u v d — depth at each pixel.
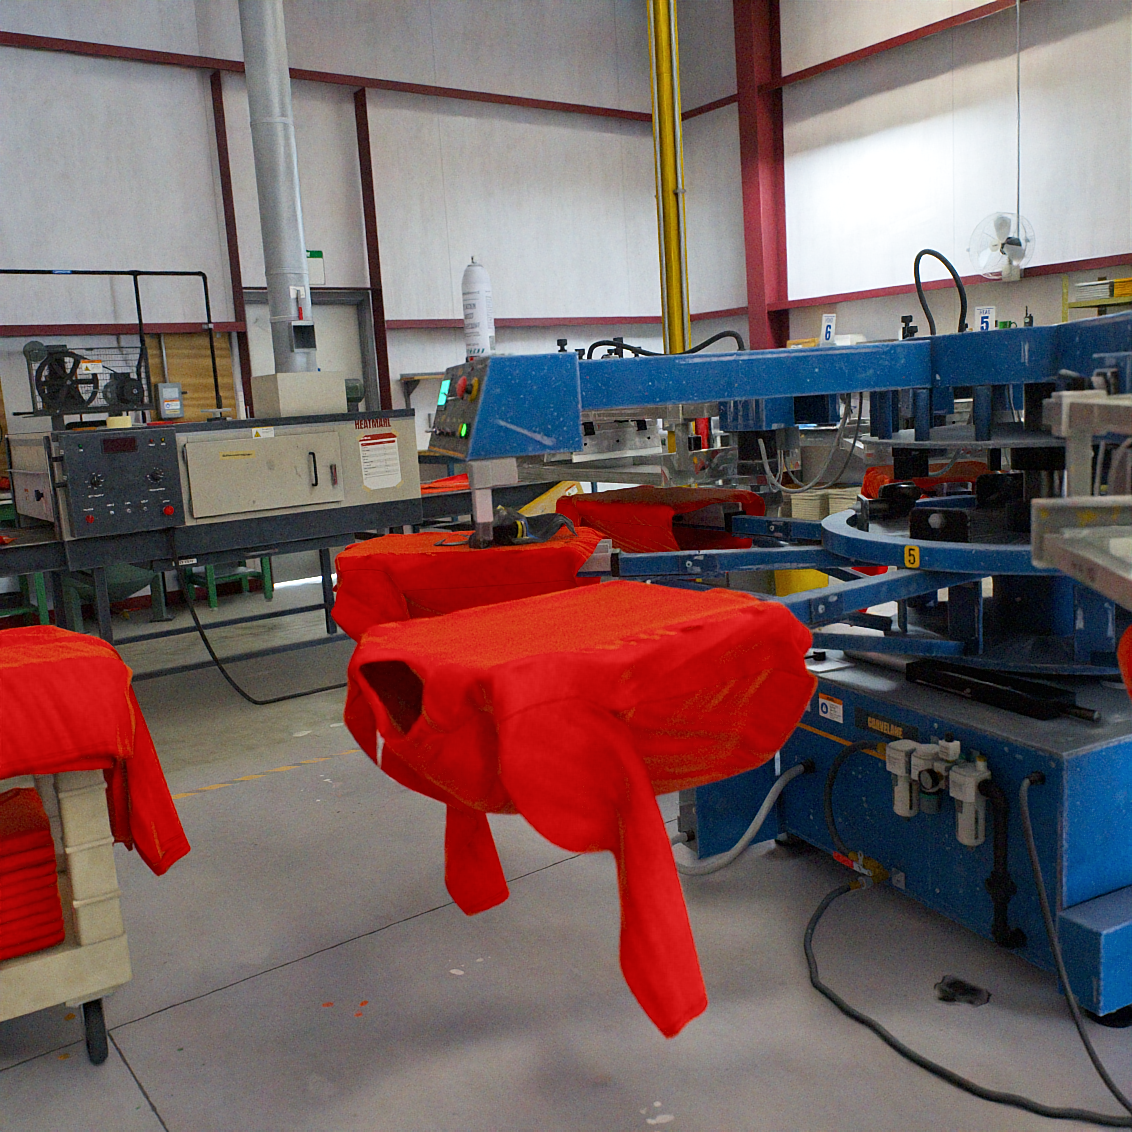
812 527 3.189
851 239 8.480
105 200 7.092
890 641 2.277
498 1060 2.119
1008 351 2.289
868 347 2.401
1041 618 2.552
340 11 7.919
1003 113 7.353
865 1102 1.928
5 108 6.710
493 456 2.063
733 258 9.497
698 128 9.615
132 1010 2.383
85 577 4.584
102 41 7.001
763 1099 1.954
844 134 8.397
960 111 7.601
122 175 7.140
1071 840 2.116
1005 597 2.614
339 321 8.175
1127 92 6.699
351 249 8.124
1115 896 2.156
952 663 2.582
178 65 7.288
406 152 8.321
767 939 2.512
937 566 2.279
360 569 2.670
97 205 7.066
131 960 2.604
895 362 2.421
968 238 7.686
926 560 2.297
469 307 2.420
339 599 2.677
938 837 2.407
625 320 9.458
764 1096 1.962
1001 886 2.169
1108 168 6.852
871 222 8.312
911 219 8.030
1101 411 1.469
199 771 3.957
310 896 2.884
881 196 8.209
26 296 6.867
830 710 2.701
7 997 2.042
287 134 5.100
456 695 1.499
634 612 1.811
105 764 2.008
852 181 8.398
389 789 3.647
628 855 1.562
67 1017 2.370
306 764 3.958
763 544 3.368
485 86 8.677
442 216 8.549
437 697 1.529
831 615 2.135
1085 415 1.535
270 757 4.065
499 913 2.722
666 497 3.651
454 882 2.032
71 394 6.601
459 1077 2.073
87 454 4.251
